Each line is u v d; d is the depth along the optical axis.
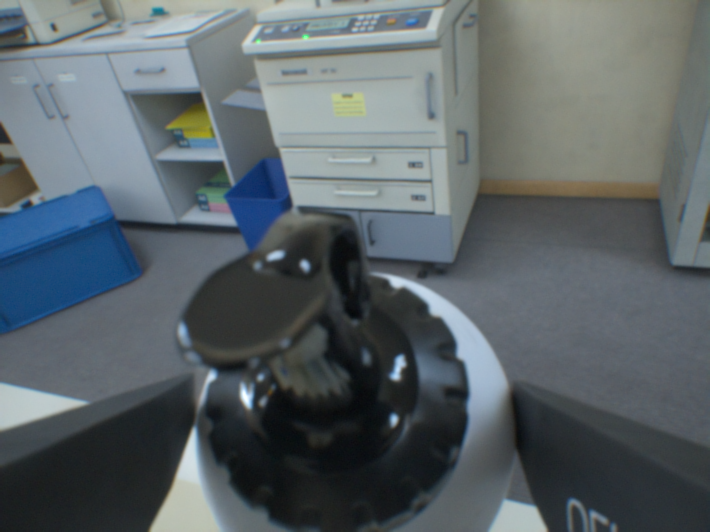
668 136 2.104
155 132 2.389
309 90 1.728
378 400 0.077
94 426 0.071
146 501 0.086
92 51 2.138
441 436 0.079
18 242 2.129
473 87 2.036
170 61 2.040
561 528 0.084
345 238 0.069
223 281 0.051
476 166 2.262
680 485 0.059
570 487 0.081
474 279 2.003
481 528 0.092
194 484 0.609
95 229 2.179
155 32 2.117
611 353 1.618
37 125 2.499
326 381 0.063
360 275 0.075
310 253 0.054
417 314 0.089
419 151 1.724
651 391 1.489
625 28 1.939
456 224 1.949
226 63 2.207
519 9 2.016
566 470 0.082
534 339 1.711
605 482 0.072
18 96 2.429
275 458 0.077
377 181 1.854
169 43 1.995
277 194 2.525
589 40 1.999
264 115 2.509
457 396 0.083
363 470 0.075
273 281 0.051
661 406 1.446
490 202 2.434
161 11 2.411
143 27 2.316
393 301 0.088
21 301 2.170
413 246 1.962
